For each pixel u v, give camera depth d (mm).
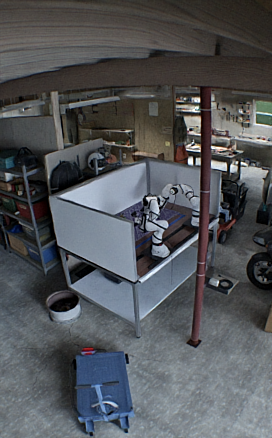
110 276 4365
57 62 2386
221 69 2030
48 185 4195
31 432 2550
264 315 3846
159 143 6186
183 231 4150
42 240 4928
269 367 3094
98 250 3451
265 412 2589
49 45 1055
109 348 3586
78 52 1843
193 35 1767
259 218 6058
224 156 7637
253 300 4133
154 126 6080
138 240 4012
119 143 6636
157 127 6045
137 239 4034
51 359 3442
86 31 1161
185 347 3523
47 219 4699
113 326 3915
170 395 2944
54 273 5014
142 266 3502
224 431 2482
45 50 1650
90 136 7356
